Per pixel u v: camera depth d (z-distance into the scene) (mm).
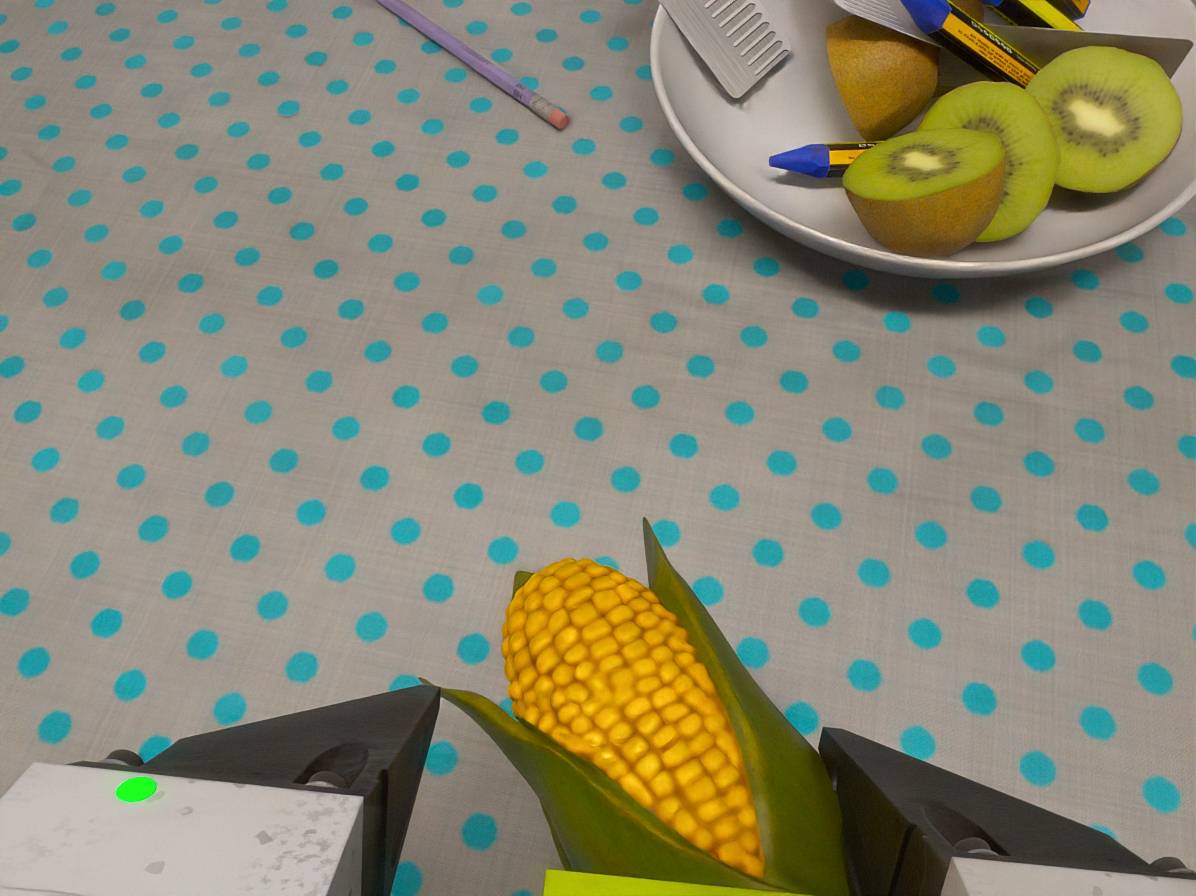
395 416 358
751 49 419
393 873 151
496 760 294
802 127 417
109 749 300
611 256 394
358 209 412
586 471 344
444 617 318
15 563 334
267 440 355
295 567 329
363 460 349
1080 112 360
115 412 364
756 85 428
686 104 396
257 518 339
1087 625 308
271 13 482
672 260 391
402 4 470
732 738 171
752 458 344
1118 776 285
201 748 135
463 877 278
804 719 297
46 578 330
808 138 413
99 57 471
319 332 380
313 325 381
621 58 455
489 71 443
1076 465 337
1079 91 360
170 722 304
